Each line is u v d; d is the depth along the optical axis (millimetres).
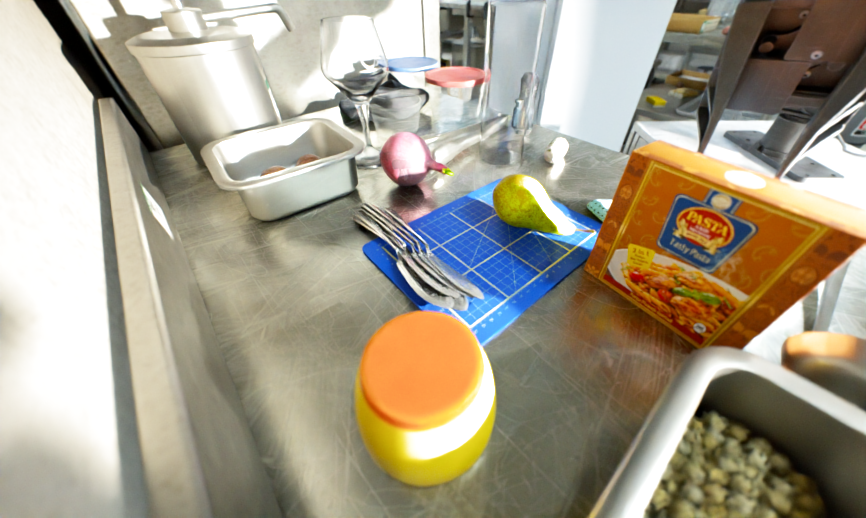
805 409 165
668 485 172
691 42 1403
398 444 158
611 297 298
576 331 270
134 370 153
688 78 2040
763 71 270
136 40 400
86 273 187
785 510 157
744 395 184
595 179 461
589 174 473
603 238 291
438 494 188
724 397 192
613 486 137
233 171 440
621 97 1398
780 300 199
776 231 188
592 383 237
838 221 171
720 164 221
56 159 238
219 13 445
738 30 247
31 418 103
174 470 122
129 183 290
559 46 1148
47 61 370
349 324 279
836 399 163
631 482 138
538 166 494
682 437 185
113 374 157
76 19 964
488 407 176
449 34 3128
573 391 232
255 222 394
